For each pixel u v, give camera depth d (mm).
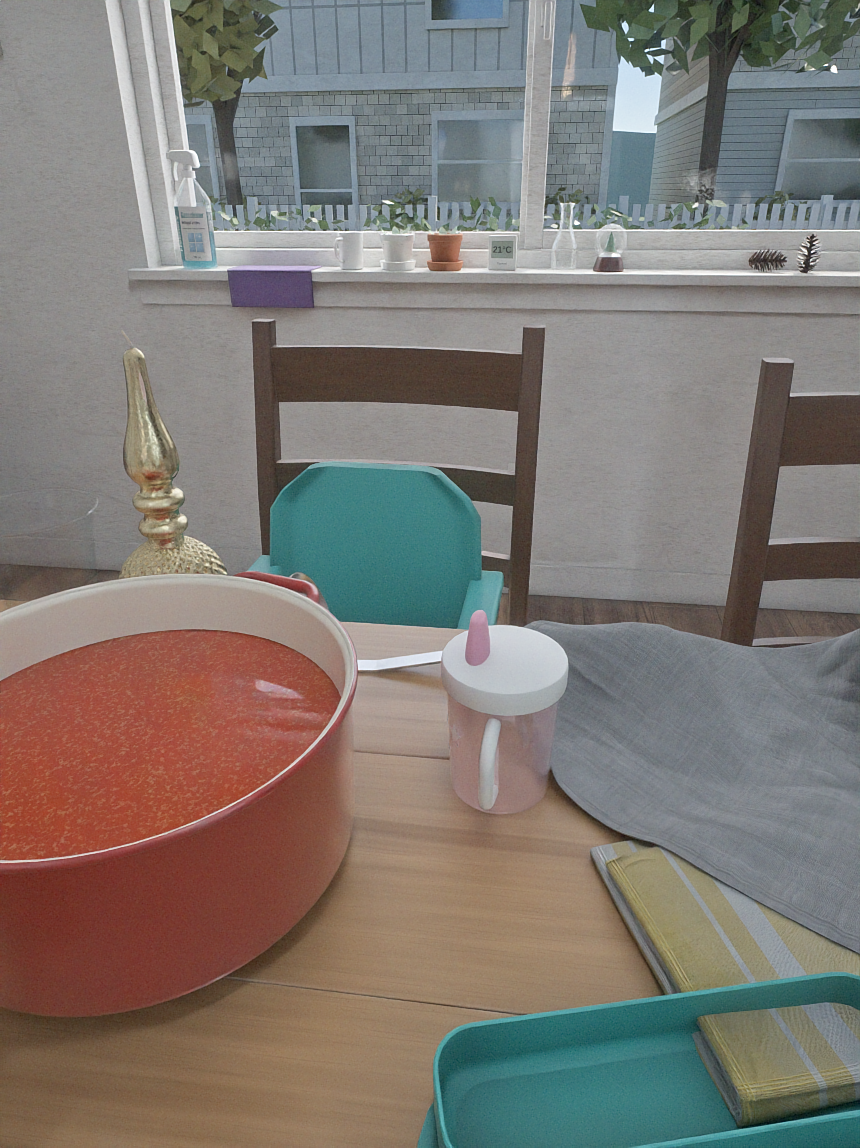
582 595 2259
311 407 2120
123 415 2206
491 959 376
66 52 1805
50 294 2073
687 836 427
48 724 419
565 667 435
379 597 1006
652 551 2180
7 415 2255
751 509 813
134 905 307
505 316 1944
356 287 1947
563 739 523
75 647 486
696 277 1804
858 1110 282
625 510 2136
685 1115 308
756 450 797
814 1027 327
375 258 1993
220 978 350
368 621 1019
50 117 1873
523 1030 318
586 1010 318
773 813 445
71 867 285
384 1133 307
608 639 567
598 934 388
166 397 2163
